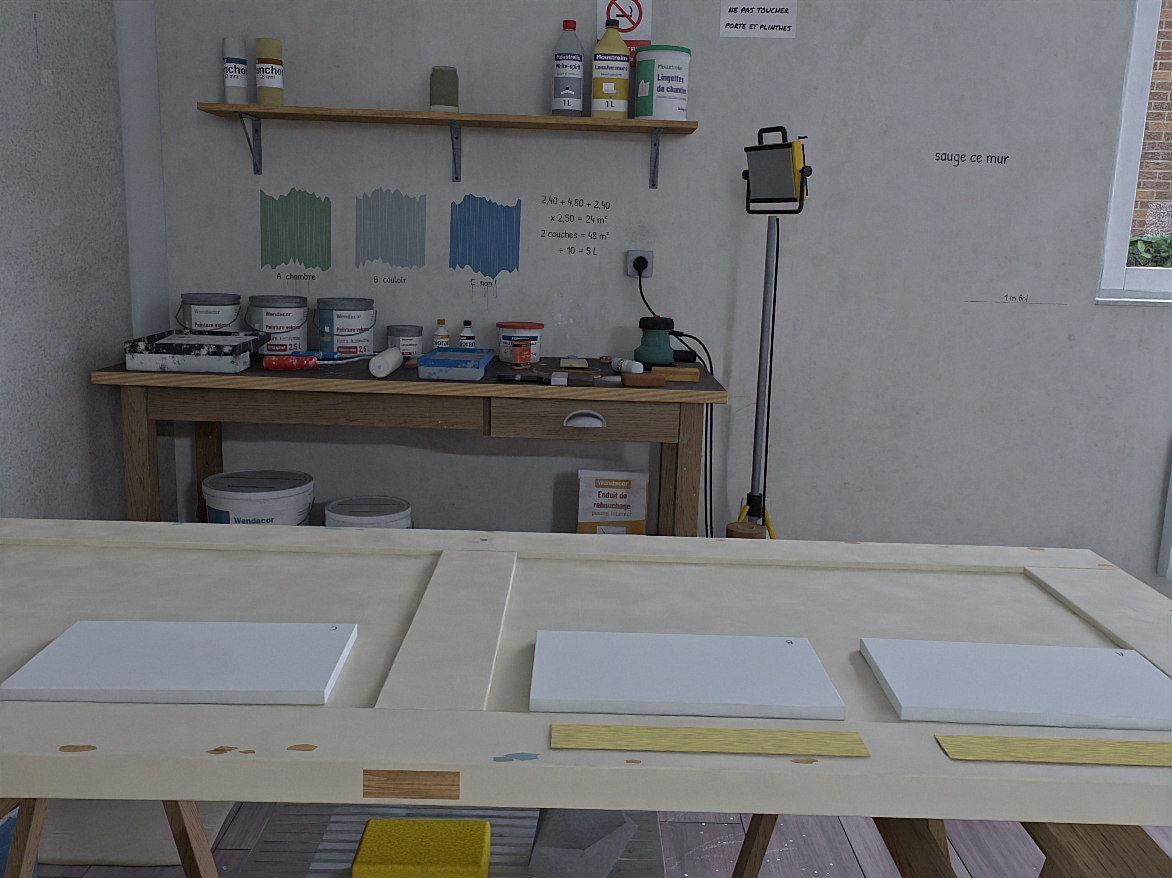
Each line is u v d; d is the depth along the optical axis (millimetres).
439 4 2884
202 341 2704
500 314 3045
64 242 2416
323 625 996
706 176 2978
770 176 2743
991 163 2980
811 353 3076
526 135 2952
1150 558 3205
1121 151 3042
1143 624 1090
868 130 2959
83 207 2502
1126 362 3091
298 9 2883
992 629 1081
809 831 2089
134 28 2756
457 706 847
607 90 2818
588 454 3127
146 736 782
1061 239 3022
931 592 1189
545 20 2895
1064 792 766
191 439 3106
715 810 766
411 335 2907
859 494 3158
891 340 3071
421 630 1004
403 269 3018
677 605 1118
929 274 3036
